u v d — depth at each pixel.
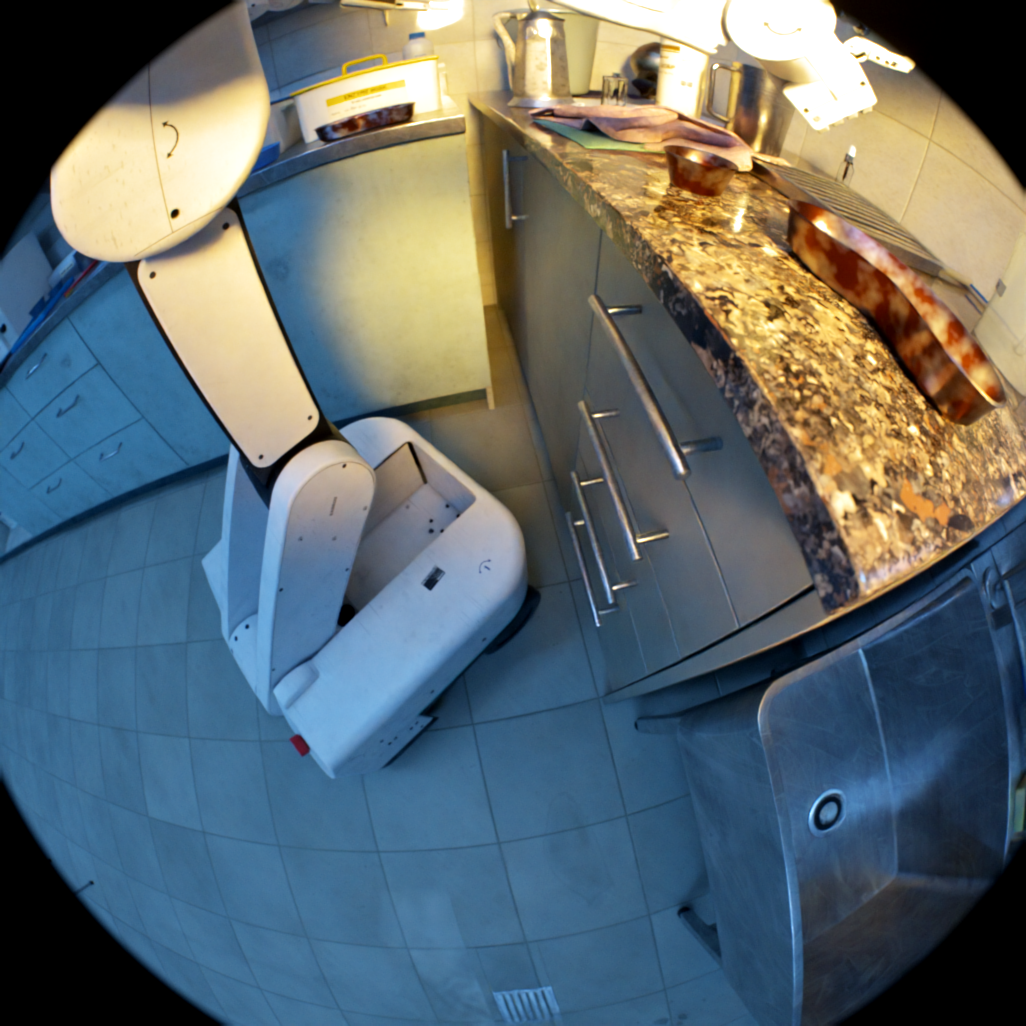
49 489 0.855
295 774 0.814
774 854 0.256
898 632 0.502
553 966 0.584
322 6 0.356
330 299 0.818
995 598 0.318
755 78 0.310
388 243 0.740
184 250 0.187
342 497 0.463
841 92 0.119
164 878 0.555
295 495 0.400
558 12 0.418
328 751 0.532
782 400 0.152
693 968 0.542
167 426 0.938
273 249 0.653
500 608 0.670
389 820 0.778
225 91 0.096
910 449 0.142
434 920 0.650
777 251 0.224
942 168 0.216
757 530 0.243
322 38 0.473
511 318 1.226
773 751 0.289
